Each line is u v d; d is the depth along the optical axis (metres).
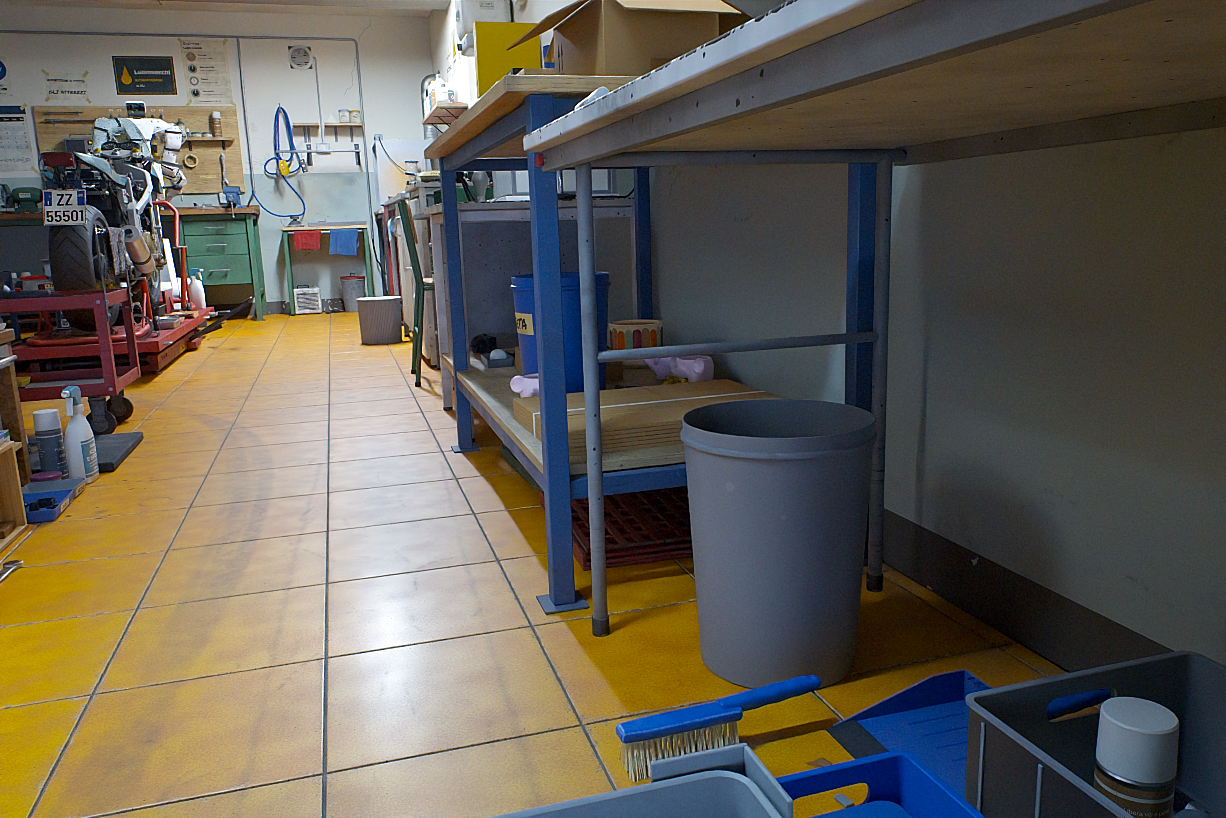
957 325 1.526
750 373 2.319
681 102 0.835
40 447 2.582
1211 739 1.022
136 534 2.130
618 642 1.495
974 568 1.539
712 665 1.376
